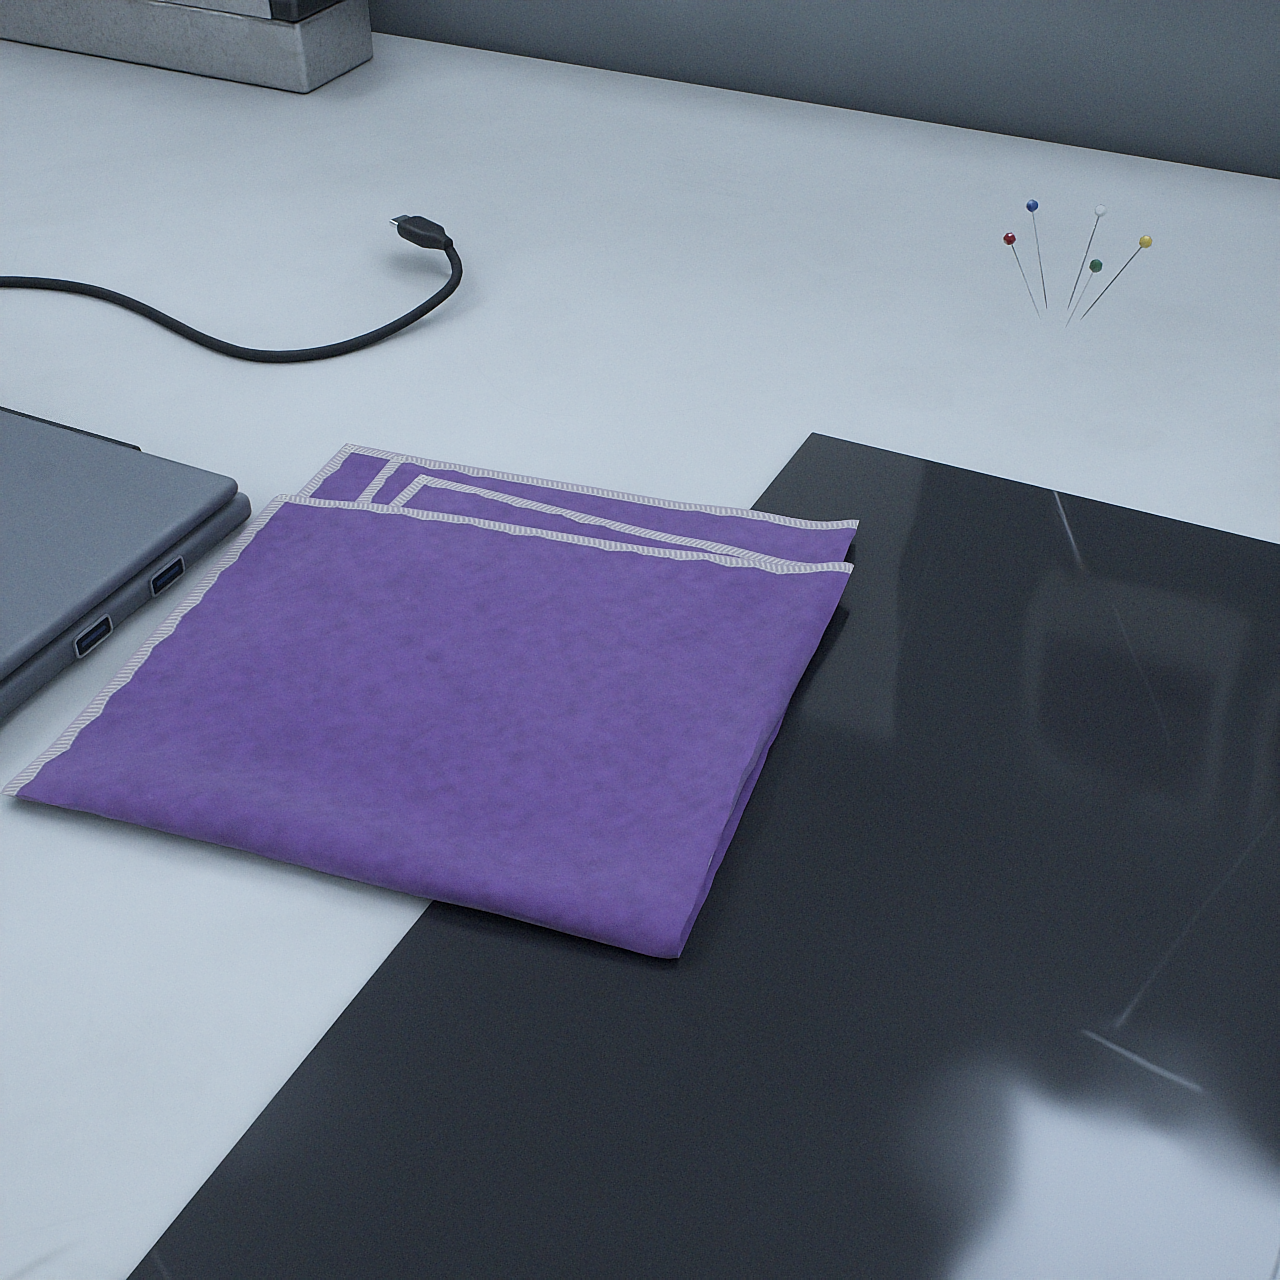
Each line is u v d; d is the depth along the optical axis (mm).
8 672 409
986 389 543
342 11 773
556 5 789
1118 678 421
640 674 417
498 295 601
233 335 578
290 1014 340
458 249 632
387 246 635
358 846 365
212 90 774
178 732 404
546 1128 316
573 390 545
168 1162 313
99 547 444
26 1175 311
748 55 759
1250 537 471
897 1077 324
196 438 523
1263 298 593
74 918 362
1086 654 429
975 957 348
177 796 378
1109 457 509
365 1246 296
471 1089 323
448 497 488
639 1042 332
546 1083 324
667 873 359
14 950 355
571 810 378
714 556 458
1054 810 383
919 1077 324
